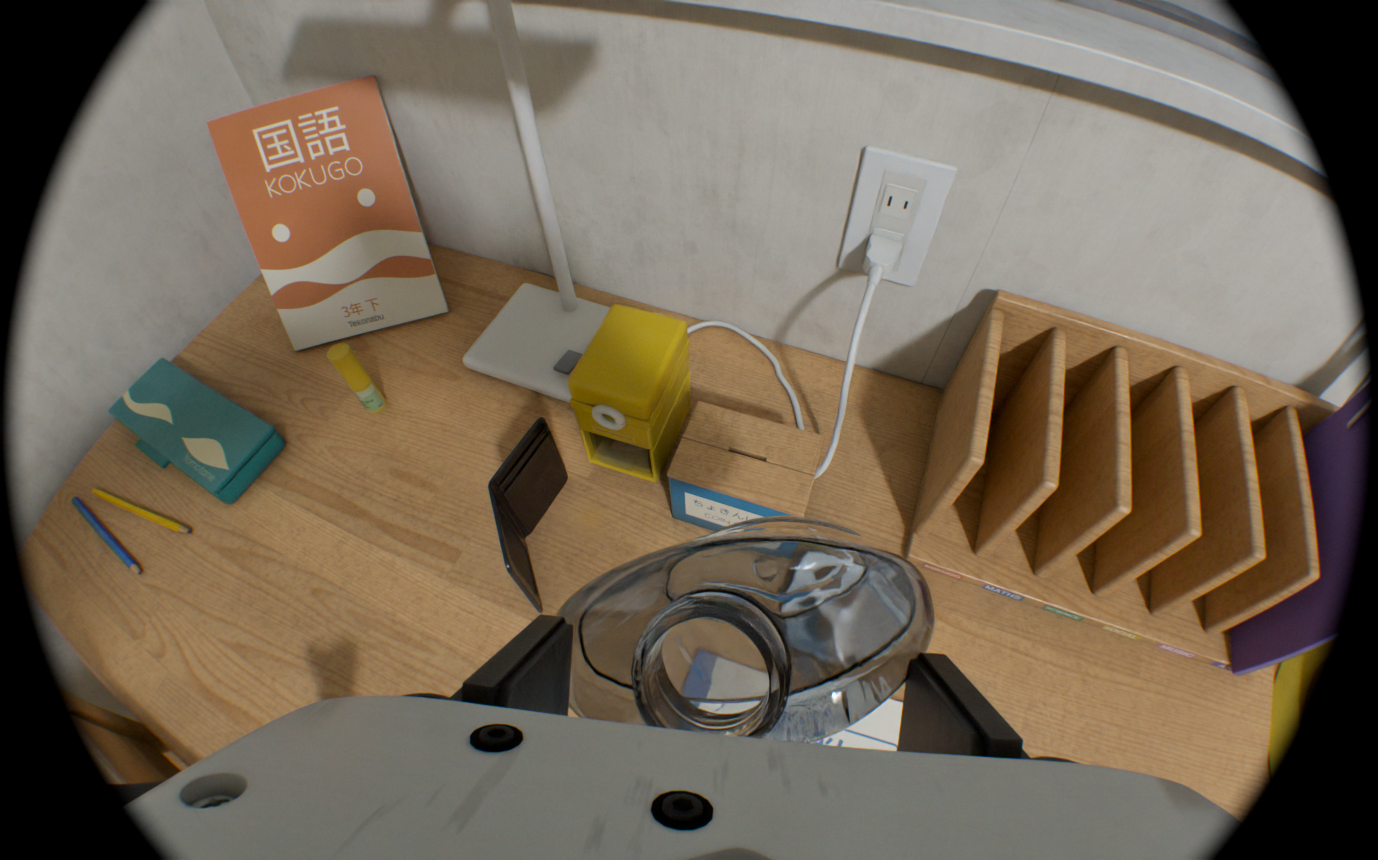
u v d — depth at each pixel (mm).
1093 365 478
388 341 656
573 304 644
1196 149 339
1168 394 439
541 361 611
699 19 412
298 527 526
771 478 455
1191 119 327
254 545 516
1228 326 419
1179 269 405
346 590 492
